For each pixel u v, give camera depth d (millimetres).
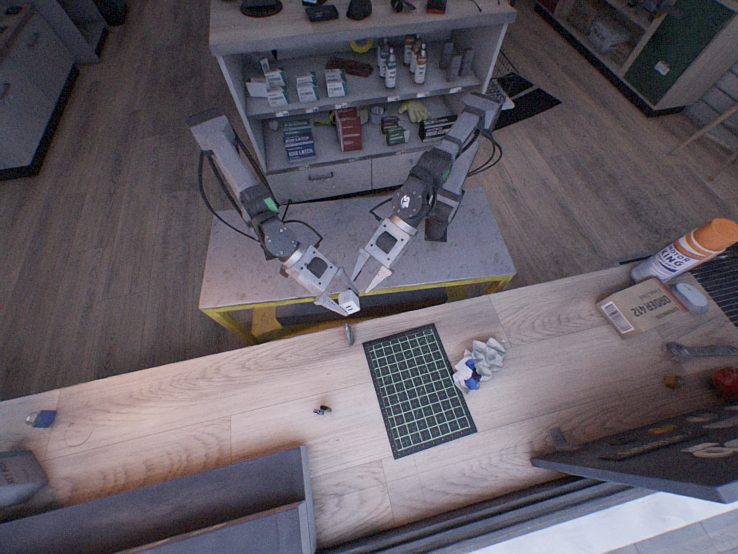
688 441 505
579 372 796
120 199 1927
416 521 654
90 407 751
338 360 808
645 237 1802
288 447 712
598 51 2614
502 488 675
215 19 1135
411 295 1260
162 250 1745
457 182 841
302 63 1537
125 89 2492
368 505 660
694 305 860
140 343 1486
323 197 1818
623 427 735
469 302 890
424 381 781
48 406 752
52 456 701
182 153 2131
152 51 2775
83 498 664
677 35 2018
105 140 2193
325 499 665
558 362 808
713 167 2086
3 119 1830
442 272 956
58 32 2448
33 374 1414
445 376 787
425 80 1470
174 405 754
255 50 1085
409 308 1305
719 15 1803
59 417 740
